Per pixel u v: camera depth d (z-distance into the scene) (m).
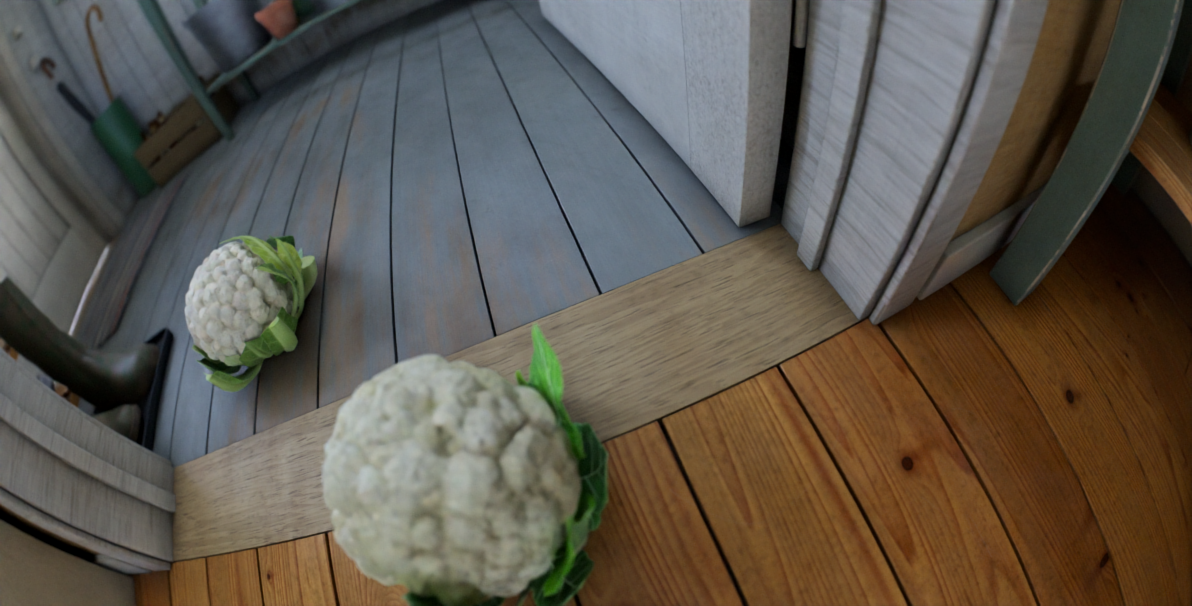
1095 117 0.175
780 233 0.443
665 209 0.490
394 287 0.493
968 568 0.225
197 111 0.996
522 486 0.214
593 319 0.420
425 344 0.437
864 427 0.316
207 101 0.916
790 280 0.408
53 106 0.564
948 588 0.222
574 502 0.241
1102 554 0.170
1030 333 0.319
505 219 0.524
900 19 0.187
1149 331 0.260
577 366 0.394
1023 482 0.247
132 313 0.635
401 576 0.195
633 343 0.398
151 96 0.999
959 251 0.315
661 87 0.481
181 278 0.642
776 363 0.363
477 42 0.933
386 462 0.190
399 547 0.180
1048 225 0.267
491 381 0.250
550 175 0.559
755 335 0.382
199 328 0.362
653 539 0.300
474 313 0.450
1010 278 0.336
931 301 0.366
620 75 0.605
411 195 0.594
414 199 0.587
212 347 0.375
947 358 0.331
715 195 0.471
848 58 0.238
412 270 0.503
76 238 0.799
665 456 0.336
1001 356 0.316
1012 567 0.210
